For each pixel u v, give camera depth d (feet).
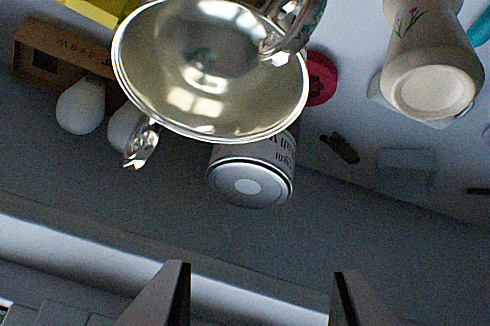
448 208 2.524
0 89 2.320
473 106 1.903
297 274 2.208
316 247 2.318
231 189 2.046
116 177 2.228
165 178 2.298
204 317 2.273
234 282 1.962
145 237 1.965
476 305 2.388
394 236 2.487
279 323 2.154
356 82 2.009
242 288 1.963
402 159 2.309
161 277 0.356
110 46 2.117
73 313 2.070
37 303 2.119
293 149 2.044
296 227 2.350
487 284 2.481
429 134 2.153
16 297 2.109
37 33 2.035
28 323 2.064
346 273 0.373
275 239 2.279
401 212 2.591
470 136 2.116
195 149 2.444
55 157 2.198
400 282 2.339
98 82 2.094
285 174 1.918
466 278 2.464
